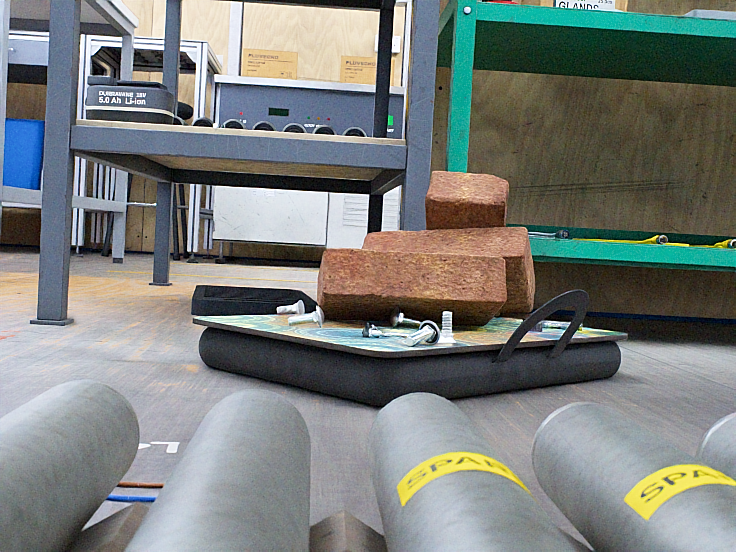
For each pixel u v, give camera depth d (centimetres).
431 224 116.2
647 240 158.7
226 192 376.6
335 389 88.2
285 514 25.9
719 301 210.4
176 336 130.3
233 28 400.2
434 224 116.0
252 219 377.7
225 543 21.2
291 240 378.9
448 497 26.8
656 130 208.0
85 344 116.8
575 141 207.1
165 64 229.3
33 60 365.9
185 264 357.1
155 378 94.5
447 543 23.7
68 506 29.6
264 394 40.3
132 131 135.5
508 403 91.7
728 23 146.5
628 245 147.2
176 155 136.1
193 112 399.3
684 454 33.3
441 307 105.4
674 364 130.8
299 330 96.3
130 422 40.0
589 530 34.0
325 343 87.7
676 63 181.8
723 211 209.6
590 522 33.7
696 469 30.7
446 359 89.8
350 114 379.1
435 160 205.6
